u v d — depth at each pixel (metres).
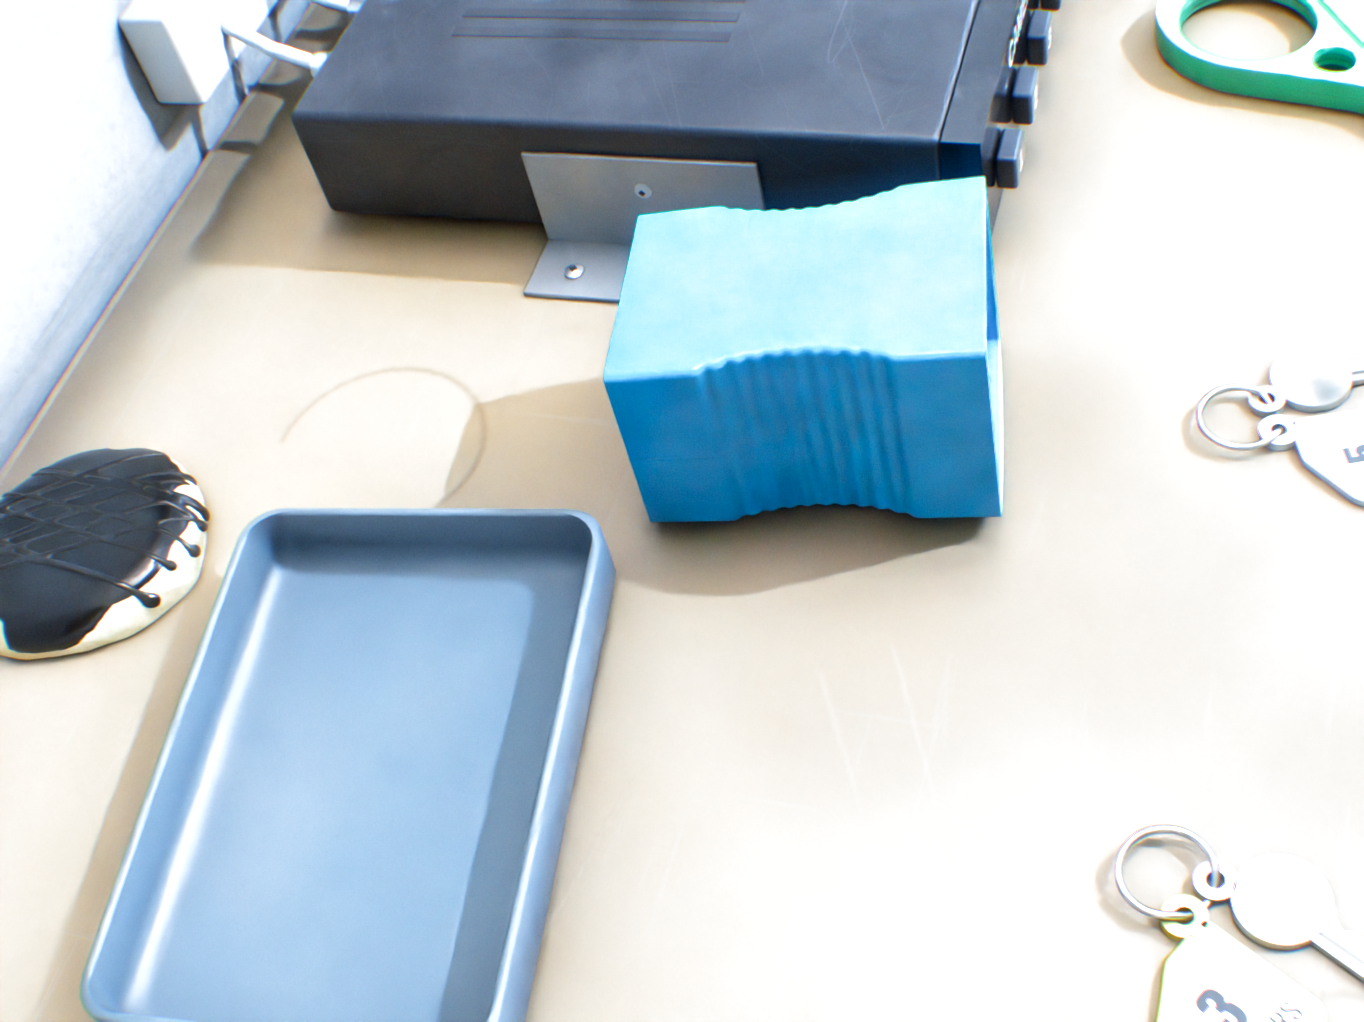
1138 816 0.401
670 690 0.447
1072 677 0.428
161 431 0.544
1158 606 0.436
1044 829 0.403
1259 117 0.545
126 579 0.488
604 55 0.541
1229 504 0.452
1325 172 0.524
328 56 0.571
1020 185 0.544
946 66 0.507
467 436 0.518
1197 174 0.533
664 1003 0.393
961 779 0.416
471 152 0.544
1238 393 0.475
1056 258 0.521
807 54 0.522
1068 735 0.418
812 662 0.445
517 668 0.456
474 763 0.439
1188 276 0.506
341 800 0.439
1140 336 0.495
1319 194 0.518
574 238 0.561
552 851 0.411
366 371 0.544
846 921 0.398
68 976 0.424
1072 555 0.451
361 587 0.483
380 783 0.440
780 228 0.458
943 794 0.414
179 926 0.424
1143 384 0.483
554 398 0.521
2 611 0.489
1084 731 0.417
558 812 0.415
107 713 0.476
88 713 0.477
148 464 0.517
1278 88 0.543
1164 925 0.379
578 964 0.403
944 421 0.429
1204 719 0.413
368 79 0.557
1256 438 0.464
